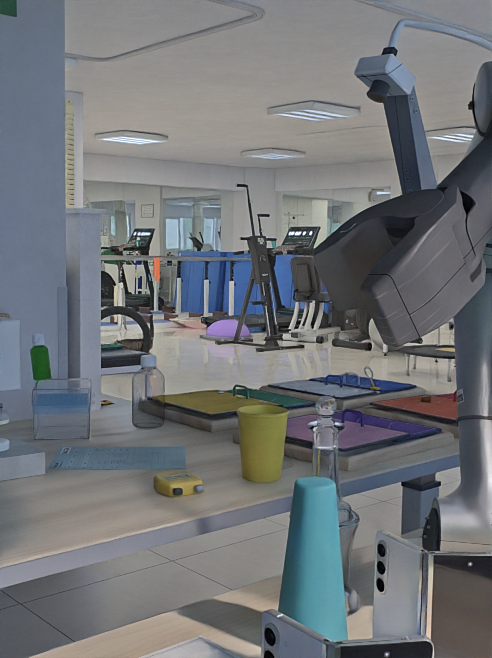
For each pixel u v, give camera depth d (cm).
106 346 559.3
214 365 836.6
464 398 94.4
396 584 72.4
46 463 133.4
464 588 69.2
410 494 194.9
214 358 890.2
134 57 607.0
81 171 756.3
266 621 56.9
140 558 313.5
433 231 66.5
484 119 81.1
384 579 73.7
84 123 934.9
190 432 157.5
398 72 67.5
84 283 426.3
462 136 938.7
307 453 136.8
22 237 287.1
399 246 66.6
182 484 116.4
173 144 1111.3
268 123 913.9
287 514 368.4
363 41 550.6
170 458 137.3
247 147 1131.5
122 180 1265.9
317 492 82.8
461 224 69.3
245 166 1390.5
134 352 551.4
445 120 874.2
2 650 240.6
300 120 889.3
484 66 81.1
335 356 922.9
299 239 1246.5
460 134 925.3
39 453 125.9
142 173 1285.4
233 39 550.6
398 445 140.7
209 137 1036.0
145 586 287.6
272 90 724.5
